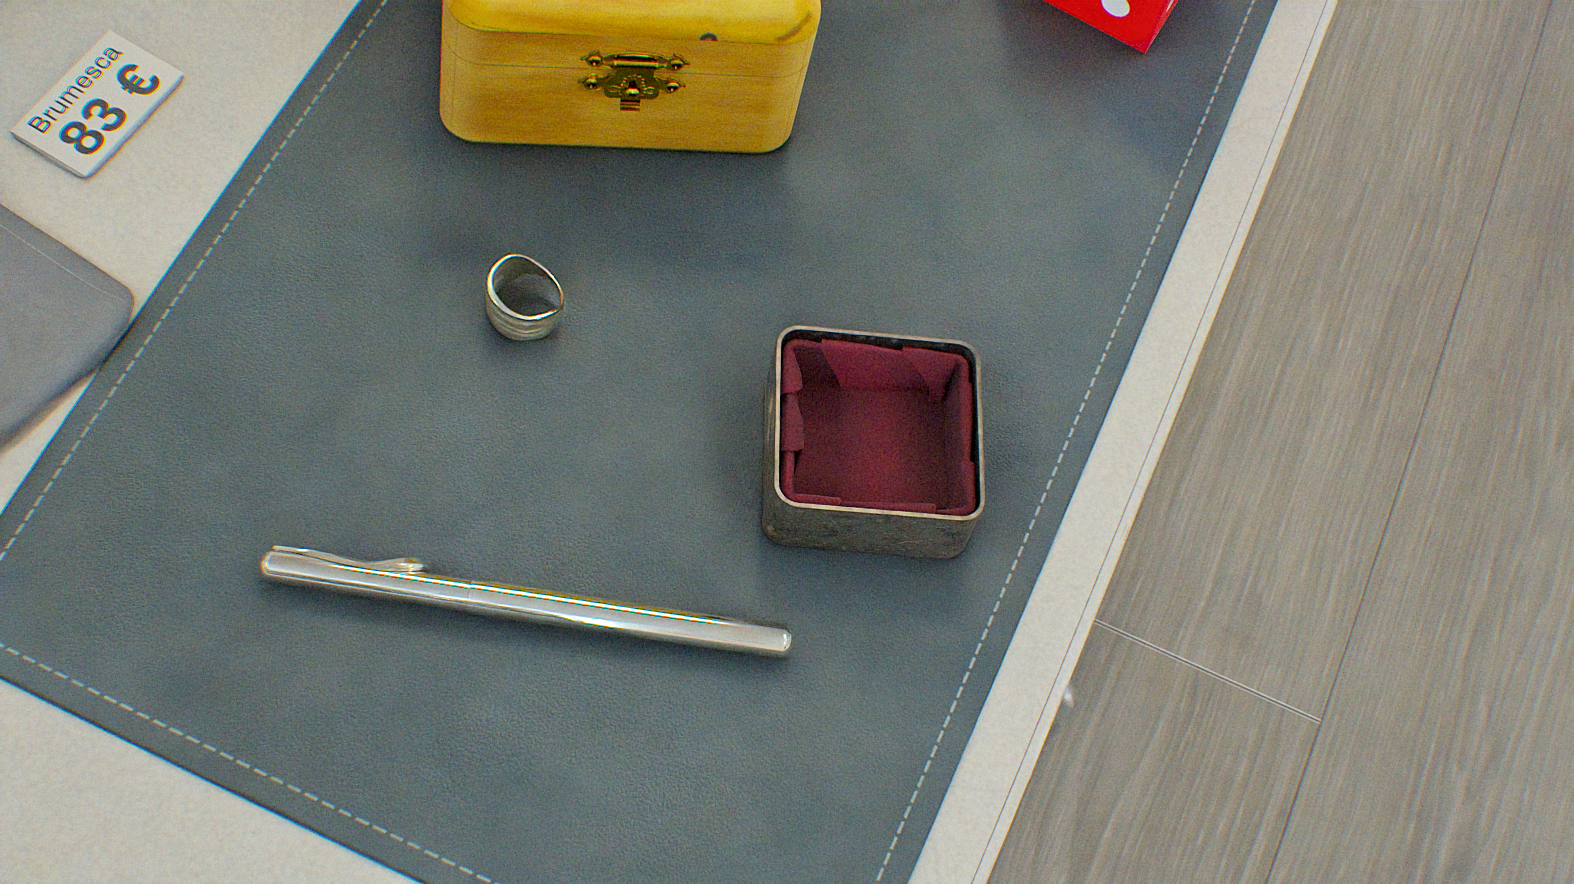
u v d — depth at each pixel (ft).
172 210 2.113
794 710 1.964
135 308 2.059
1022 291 2.204
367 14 2.245
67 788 1.840
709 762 1.930
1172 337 2.213
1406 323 5.985
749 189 2.212
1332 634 5.510
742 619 1.968
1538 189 6.278
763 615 2.002
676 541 2.023
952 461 2.065
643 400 2.085
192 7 2.226
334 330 2.071
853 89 2.289
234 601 1.933
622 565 2.004
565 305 2.120
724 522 2.039
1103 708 5.326
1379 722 5.415
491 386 2.068
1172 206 2.280
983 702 1.995
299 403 2.031
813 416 2.090
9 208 2.088
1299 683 5.433
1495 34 6.532
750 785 1.926
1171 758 5.291
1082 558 2.083
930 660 2.005
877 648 2.003
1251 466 5.701
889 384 2.107
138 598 1.921
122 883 1.810
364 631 1.938
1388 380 5.889
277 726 1.886
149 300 2.057
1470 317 6.028
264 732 1.882
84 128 2.134
